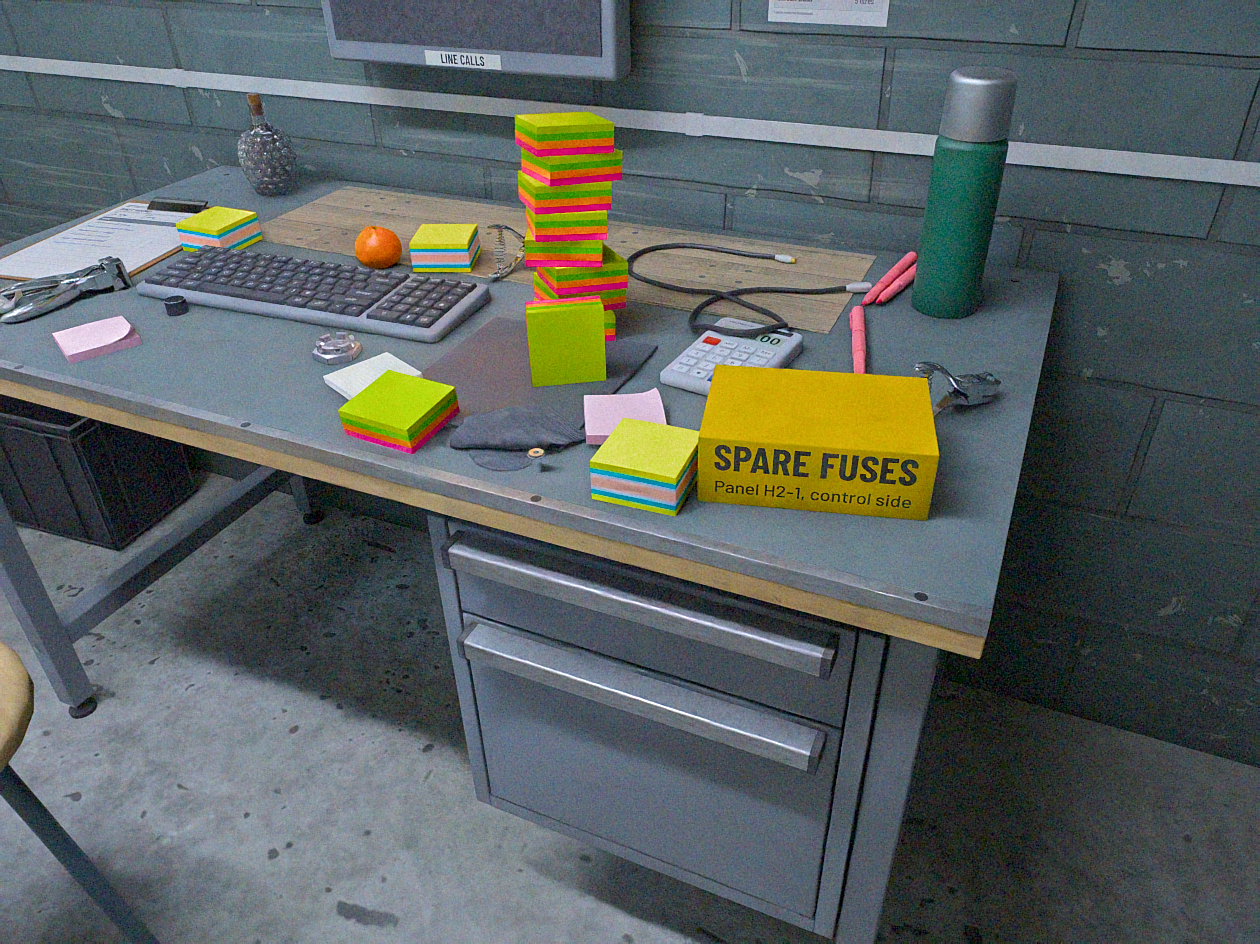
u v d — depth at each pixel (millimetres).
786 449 762
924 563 732
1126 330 1208
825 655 771
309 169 1622
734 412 801
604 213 981
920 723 812
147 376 1019
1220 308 1150
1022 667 1547
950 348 1035
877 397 818
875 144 1212
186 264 1231
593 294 1040
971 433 889
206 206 1489
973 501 799
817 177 1269
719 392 831
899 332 1071
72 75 1731
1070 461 1330
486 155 1463
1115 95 1080
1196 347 1184
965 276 1066
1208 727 1461
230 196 1540
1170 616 1390
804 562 735
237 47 1552
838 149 1239
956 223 1034
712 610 820
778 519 783
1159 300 1173
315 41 1484
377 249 1235
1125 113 1085
